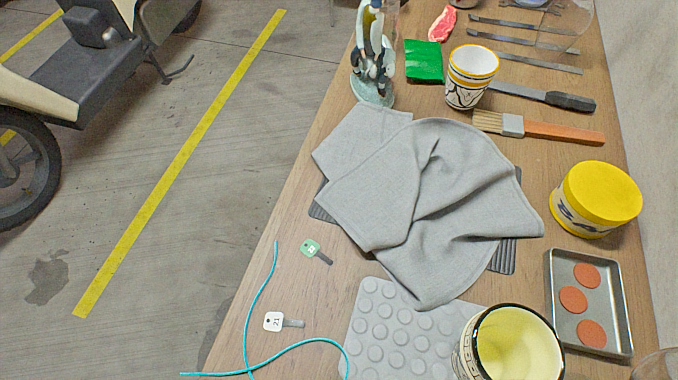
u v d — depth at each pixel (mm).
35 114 1361
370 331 409
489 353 389
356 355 395
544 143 567
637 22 614
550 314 407
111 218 1392
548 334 304
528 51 697
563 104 599
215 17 2148
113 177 1501
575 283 439
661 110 502
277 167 1526
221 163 1539
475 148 535
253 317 422
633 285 440
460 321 414
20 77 1079
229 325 417
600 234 463
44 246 1326
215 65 1899
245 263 1290
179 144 1598
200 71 1873
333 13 2017
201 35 2048
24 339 1143
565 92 633
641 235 486
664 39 528
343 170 521
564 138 562
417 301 423
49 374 1087
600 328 407
